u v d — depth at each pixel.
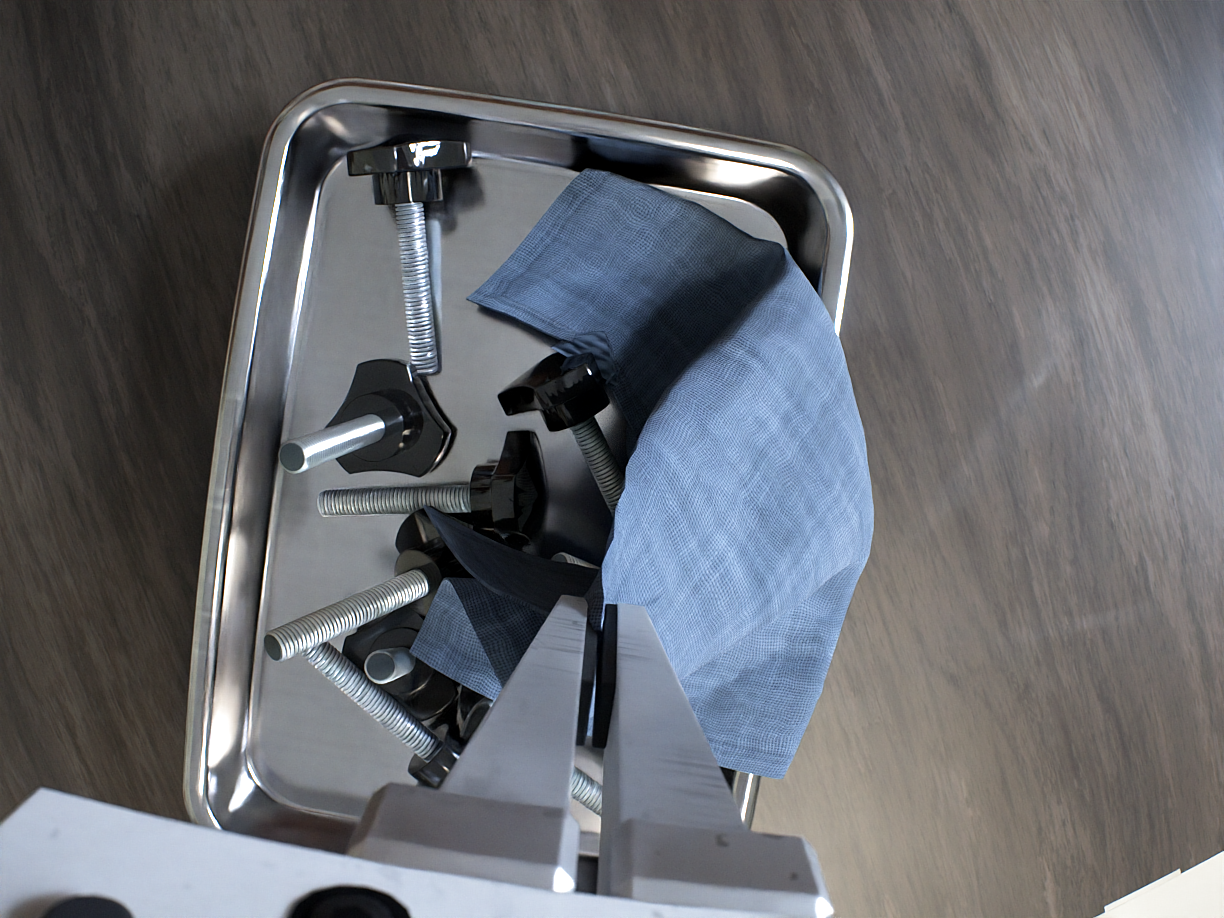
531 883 0.072
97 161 0.274
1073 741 0.298
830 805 0.295
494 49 0.277
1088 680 0.297
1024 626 0.294
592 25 0.278
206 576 0.256
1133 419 0.292
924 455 0.290
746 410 0.217
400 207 0.259
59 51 0.271
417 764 0.266
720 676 0.255
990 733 0.296
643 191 0.274
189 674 0.258
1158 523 0.294
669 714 0.114
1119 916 0.303
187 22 0.272
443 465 0.284
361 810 0.289
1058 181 0.286
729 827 0.088
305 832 0.277
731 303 0.279
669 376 0.276
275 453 0.280
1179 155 0.287
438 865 0.072
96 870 0.056
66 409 0.278
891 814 0.297
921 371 0.288
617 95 0.279
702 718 0.260
